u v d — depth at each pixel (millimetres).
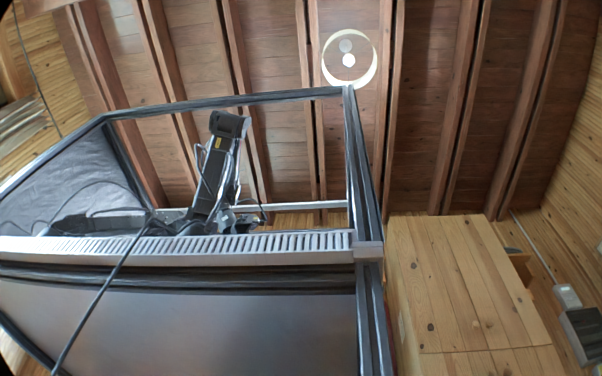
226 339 677
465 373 1120
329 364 718
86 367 927
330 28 1952
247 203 2891
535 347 1156
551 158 2380
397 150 2451
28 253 531
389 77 2080
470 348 1201
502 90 2095
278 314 595
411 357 1340
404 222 1877
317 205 1623
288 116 2339
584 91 2007
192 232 624
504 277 1472
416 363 1246
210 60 2122
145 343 736
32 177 964
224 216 854
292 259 474
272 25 1963
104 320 685
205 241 508
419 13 1854
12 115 1633
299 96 1245
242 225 815
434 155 2454
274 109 2313
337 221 2785
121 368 877
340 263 472
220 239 508
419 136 2365
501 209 2519
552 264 2150
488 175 2528
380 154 2281
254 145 2306
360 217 557
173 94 2103
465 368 1136
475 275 1504
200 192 697
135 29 2008
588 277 1991
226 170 738
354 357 688
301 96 1245
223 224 843
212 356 741
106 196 1396
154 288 514
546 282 2033
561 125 2202
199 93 2274
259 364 746
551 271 2103
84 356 861
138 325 678
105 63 2058
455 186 2618
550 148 2328
